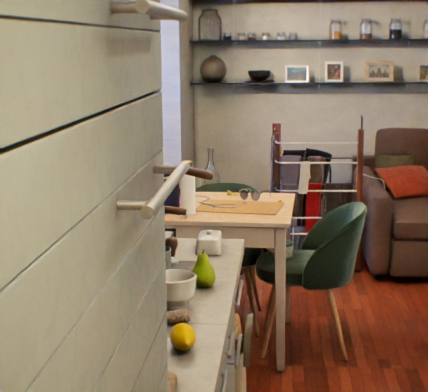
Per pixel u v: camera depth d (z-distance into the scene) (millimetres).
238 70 6482
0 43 406
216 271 2348
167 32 5632
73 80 548
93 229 610
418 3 6258
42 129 478
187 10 6089
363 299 4855
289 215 3792
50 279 498
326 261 3785
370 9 6298
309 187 5384
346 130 6502
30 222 457
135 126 781
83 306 582
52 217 501
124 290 734
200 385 1566
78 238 566
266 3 6358
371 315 4570
